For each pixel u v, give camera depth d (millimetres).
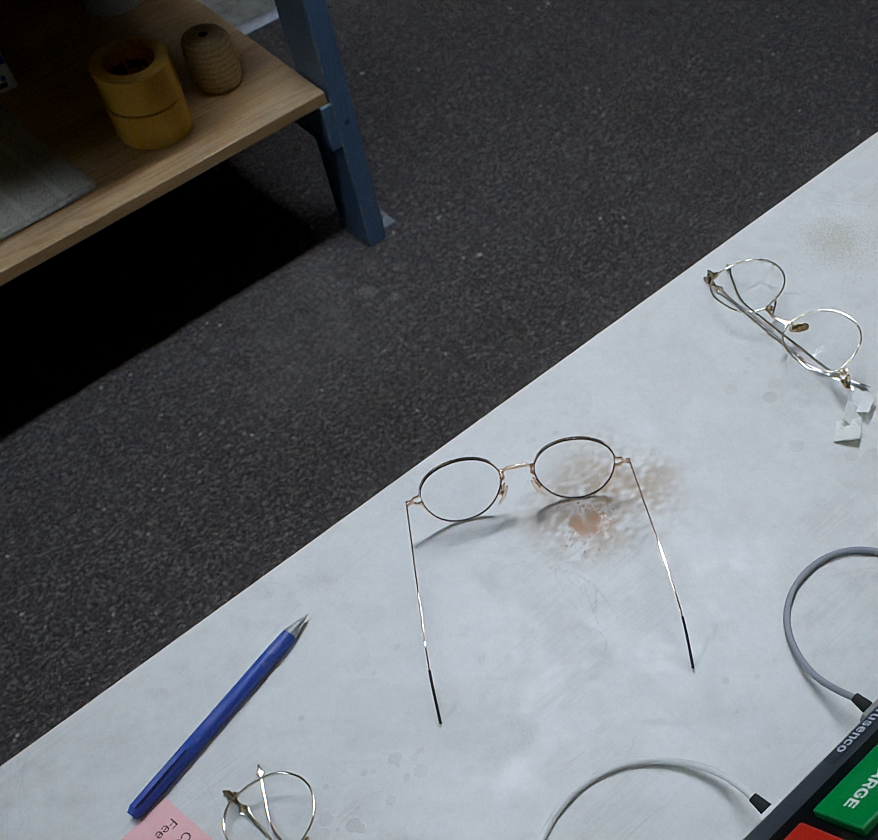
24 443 1601
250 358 1678
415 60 2036
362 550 595
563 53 2043
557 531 600
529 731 542
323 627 571
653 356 662
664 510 606
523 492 613
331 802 524
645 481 615
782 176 1872
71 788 529
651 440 630
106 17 1636
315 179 1877
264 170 1889
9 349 1691
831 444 628
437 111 1963
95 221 1424
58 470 1576
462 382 1652
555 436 632
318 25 1467
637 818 519
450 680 556
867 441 629
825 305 681
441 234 1809
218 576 1486
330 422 1616
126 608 1463
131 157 1481
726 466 621
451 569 588
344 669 559
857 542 595
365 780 530
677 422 637
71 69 1576
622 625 571
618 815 520
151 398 1641
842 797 421
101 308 1732
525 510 607
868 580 583
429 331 1703
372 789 527
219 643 567
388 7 2118
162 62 1424
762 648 563
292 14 1472
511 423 637
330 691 553
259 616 575
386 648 565
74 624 1451
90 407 1633
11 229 1406
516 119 1951
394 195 1856
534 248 1791
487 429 635
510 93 1987
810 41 2055
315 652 564
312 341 1695
